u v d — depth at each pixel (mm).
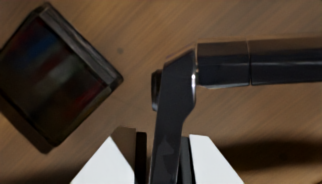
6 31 282
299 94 249
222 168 130
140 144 137
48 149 306
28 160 314
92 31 267
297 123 255
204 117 268
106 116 285
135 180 123
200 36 252
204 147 138
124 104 279
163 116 116
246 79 116
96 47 270
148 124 280
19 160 316
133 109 279
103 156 128
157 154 116
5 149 316
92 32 268
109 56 270
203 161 132
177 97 115
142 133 142
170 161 116
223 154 274
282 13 236
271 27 240
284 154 263
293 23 236
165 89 115
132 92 275
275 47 116
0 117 307
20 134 308
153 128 280
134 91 274
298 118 254
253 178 274
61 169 309
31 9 273
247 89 256
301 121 254
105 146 132
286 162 265
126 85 274
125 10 258
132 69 270
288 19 236
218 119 267
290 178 268
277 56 115
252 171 273
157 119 116
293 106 252
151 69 266
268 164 268
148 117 278
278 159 266
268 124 260
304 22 234
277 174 269
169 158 116
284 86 249
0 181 327
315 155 259
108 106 282
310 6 231
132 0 254
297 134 257
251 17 241
